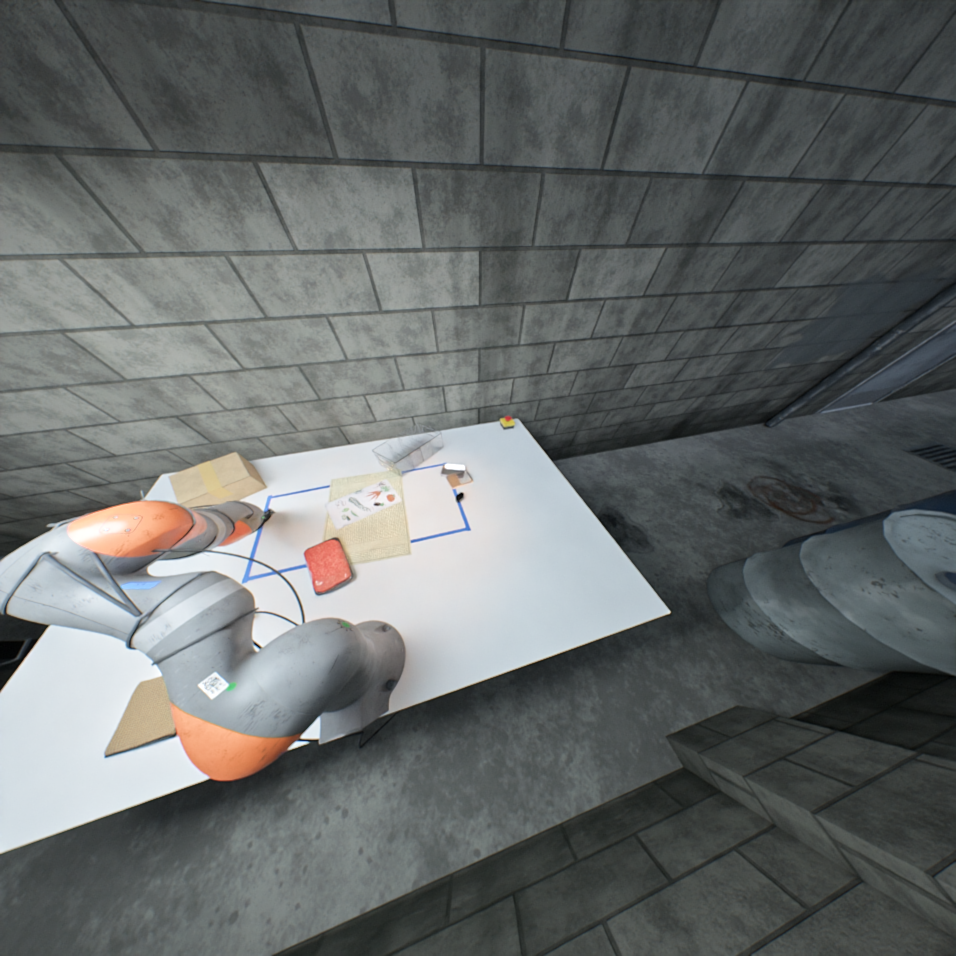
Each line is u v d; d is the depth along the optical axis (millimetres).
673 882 646
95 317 813
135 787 569
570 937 598
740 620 1310
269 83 572
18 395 932
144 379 988
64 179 607
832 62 750
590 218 915
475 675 710
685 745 989
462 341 1174
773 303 1434
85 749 608
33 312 772
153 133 587
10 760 596
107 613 370
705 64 697
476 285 1001
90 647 751
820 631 1024
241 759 353
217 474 1100
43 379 911
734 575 1377
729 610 1358
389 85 609
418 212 796
